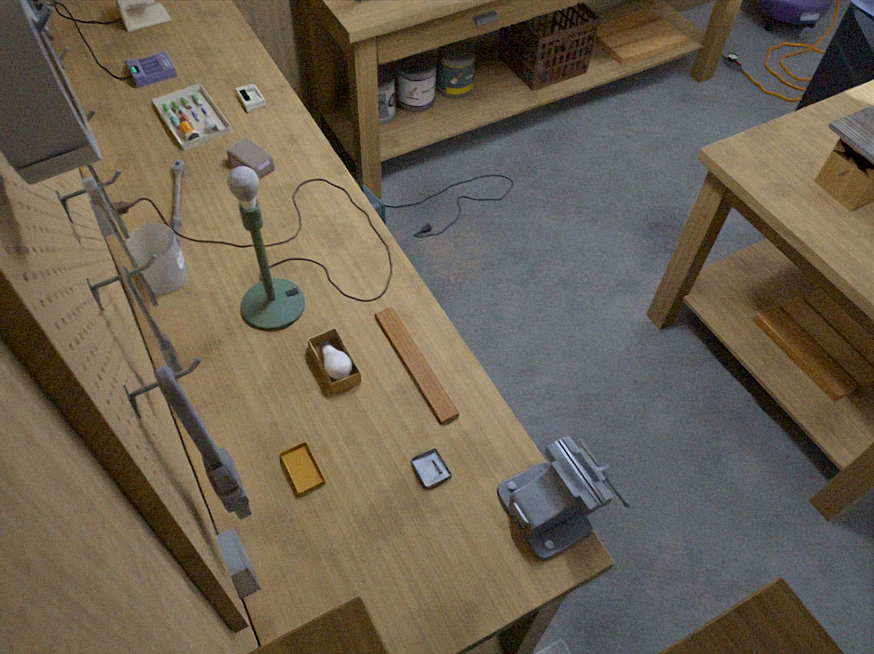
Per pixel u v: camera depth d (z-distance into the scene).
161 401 1.132
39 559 0.333
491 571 1.386
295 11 2.975
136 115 2.140
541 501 1.389
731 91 3.681
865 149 1.899
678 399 2.646
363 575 1.379
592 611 2.216
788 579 2.277
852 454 2.330
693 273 2.574
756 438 2.559
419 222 3.138
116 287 1.204
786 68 3.775
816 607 2.229
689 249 2.484
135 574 0.525
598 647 2.157
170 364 0.922
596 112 3.574
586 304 2.892
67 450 0.478
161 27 2.397
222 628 0.896
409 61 3.192
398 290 1.774
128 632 0.436
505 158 3.377
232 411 1.578
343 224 1.898
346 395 1.604
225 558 1.136
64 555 0.374
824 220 2.036
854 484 2.214
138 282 1.780
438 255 3.031
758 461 2.508
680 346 2.780
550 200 3.223
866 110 1.991
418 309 1.742
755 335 2.594
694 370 2.719
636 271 2.992
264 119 2.136
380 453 1.524
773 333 2.563
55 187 0.888
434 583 1.371
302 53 3.133
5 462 0.343
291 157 2.043
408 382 1.624
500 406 1.592
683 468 2.490
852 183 2.016
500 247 3.060
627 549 2.327
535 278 2.965
